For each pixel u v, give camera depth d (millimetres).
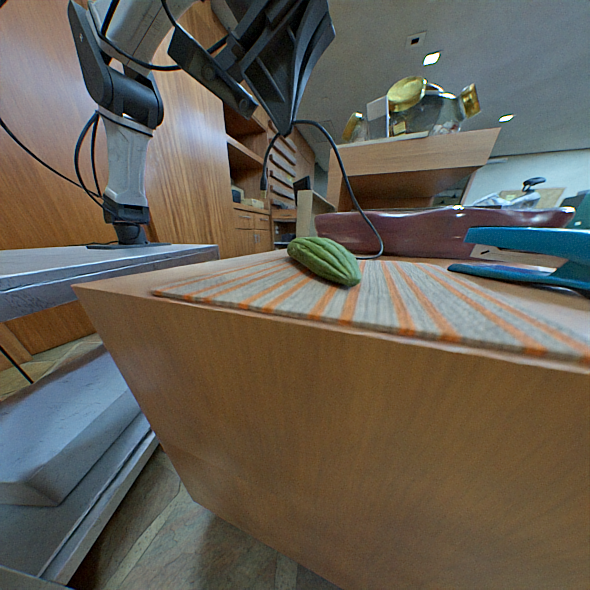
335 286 130
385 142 615
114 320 138
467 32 1371
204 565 312
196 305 102
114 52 293
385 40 1435
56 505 288
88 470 331
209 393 138
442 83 1834
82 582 295
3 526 269
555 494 77
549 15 1259
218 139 1430
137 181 431
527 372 61
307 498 161
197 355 121
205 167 1375
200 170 1342
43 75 710
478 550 111
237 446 162
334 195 727
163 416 192
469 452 82
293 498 171
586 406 59
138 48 292
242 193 2378
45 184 764
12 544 254
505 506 89
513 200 1991
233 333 100
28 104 693
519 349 63
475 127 2572
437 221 293
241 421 140
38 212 761
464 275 188
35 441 301
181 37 195
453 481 93
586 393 58
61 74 747
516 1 1186
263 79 226
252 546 331
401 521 126
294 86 219
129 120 347
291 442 129
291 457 138
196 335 112
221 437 165
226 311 95
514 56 1549
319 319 84
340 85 1875
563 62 1597
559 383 59
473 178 3705
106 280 151
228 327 99
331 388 93
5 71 641
